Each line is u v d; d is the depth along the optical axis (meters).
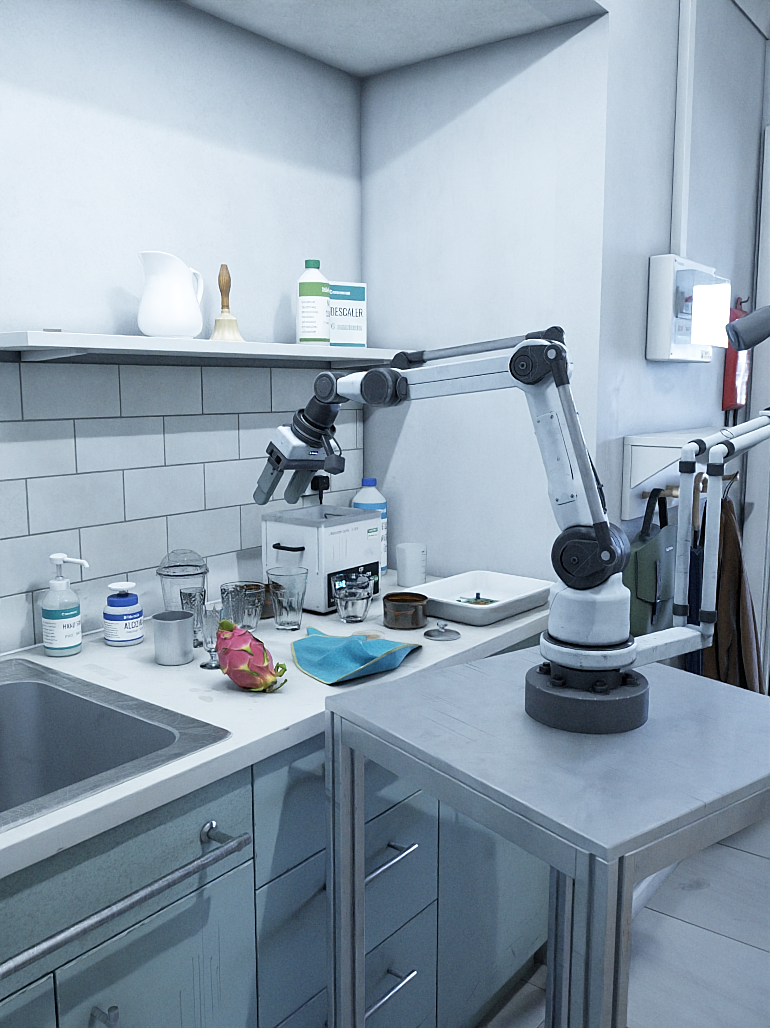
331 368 2.148
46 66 1.504
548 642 1.127
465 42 1.915
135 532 1.725
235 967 1.202
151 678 1.408
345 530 1.809
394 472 2.209
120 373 1.667
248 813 1.197
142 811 1.028
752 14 2.424
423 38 1.893
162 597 1.791
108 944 1.030
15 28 1.456
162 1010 1.104
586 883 0.845
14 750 1.393
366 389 1.283
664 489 2.165
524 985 2.024
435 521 2.149
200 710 1.270
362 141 2.158
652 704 1.185
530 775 0.969
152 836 1.069
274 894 1.253
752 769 0.983
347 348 1.883
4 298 1.482
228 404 1.887
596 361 1.852
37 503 1.554
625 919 0.846
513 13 1.763
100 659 1.505
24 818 0.944
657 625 2.011
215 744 1.149
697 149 2.201
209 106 1.787
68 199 1.559
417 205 2.081
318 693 1.342
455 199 2.017
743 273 2.579
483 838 1.720
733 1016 1.920
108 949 1.031
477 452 2.055
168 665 1.470
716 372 2.460
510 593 1.953
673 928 2.237
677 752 1.030
